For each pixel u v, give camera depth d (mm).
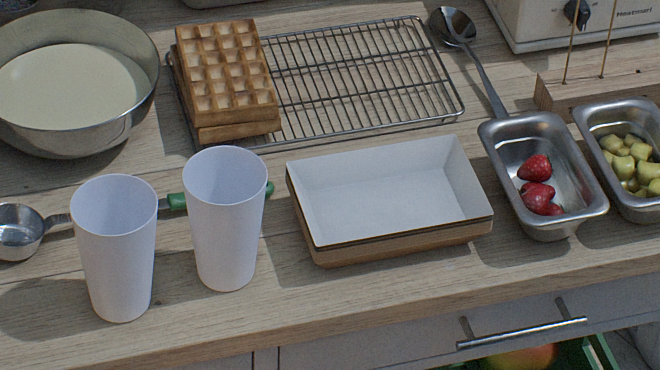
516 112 1955
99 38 1913
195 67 1878
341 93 1957
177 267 1723
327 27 2027
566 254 1776
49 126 1806
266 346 1685
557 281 1765
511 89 1984
